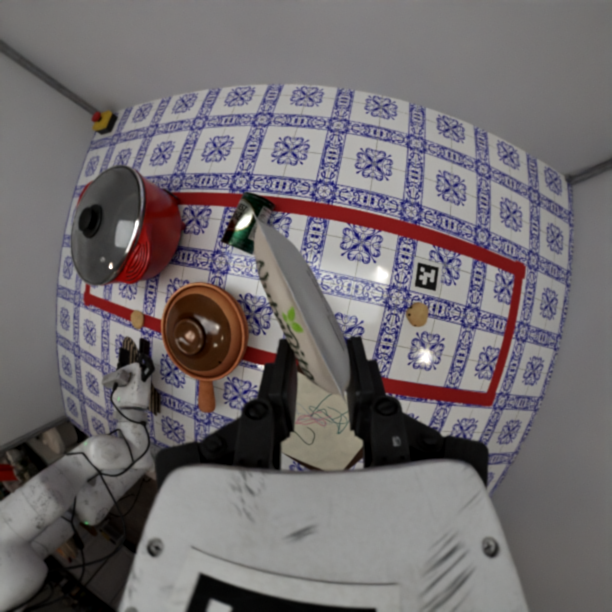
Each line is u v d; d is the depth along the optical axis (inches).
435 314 18.94
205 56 13.87
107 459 11.46
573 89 6.93
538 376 17.89
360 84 16.68
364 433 3.58
